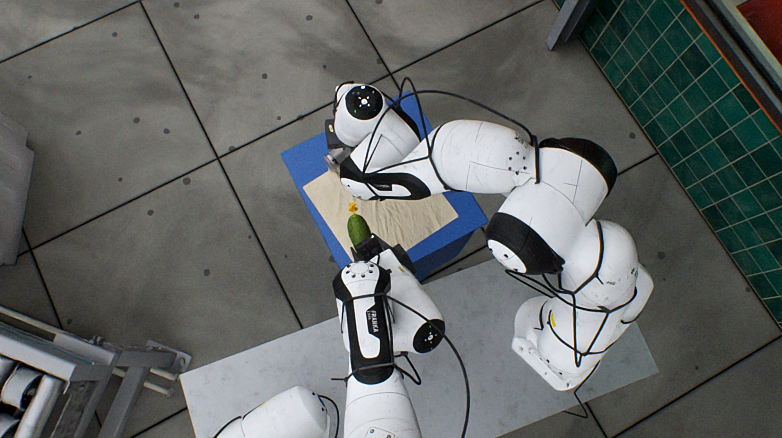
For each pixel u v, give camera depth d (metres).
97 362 1.660
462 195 1.431
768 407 2.261
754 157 2.025
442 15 2.678
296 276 2.377
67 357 1.573
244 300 2.352
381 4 2.691
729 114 2.036
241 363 1.319
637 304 0.982
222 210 2.444
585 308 0.845
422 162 0.882
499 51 2.635
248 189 2.467
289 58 2.620
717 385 2.280
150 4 2.684
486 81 2.597
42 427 1.502
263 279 2.373
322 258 2.396
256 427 0.925
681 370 2.293
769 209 2.079
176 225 2.427
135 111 2.552
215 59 2.617
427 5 2.691
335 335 1.336
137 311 2.338
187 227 2.425
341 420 1.290
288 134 2.530
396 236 1.404
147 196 2.457
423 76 2.602
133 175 2.480
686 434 2.235
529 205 0.751
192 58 2.617
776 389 2.278
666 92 2.285
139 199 2.454
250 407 1.296
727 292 2.370
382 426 0.738
